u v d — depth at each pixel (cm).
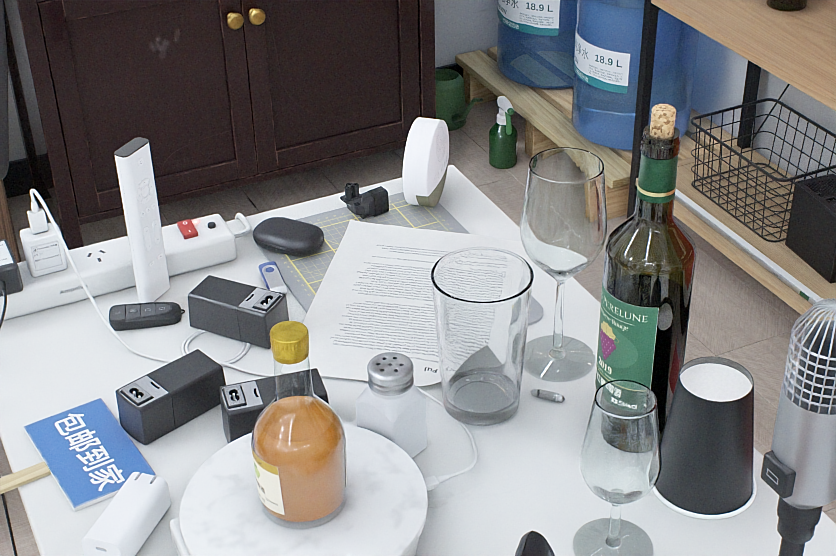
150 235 135.1
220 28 270.6
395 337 132.0
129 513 107.5
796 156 284.0
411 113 300.7
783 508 87.0
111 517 107.1
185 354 130.6
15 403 125.2
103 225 297.4
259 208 302.4
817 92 222.6
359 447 112.1
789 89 280.4
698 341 256.8
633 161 281.3
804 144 280.6
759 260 253.2
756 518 110.5
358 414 115.6
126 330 134.6
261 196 306.9
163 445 119.7
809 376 80.3
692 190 277.3
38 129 277.7
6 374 129.0
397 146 303.6
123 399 118.7
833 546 107.7
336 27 282.1
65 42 257.0
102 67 263.7
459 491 113.9
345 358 129.3
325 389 119.2
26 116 290.8
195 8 266.0
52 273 137.5
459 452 118.1
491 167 316.2
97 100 266.7
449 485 114.5
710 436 106.9
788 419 82.1
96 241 291.8
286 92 284.7
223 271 143.4
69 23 256.3
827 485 83.6
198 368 122.1
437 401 123.7
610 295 110.3
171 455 118.5
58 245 136.1
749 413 107.2
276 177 293.5
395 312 135.6
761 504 111.9
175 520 107.4
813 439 81.5
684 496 110.5
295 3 275.1
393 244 146.5
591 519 110.8
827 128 272.7
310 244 143.4
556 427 120.7
